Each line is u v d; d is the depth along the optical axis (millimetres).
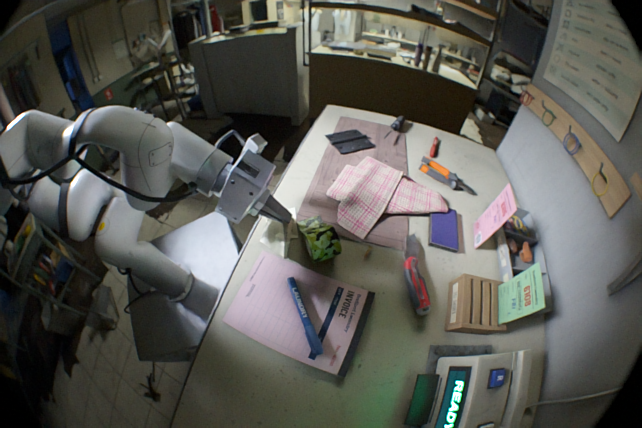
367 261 361
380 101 1798
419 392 189
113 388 512
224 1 3118
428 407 169
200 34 1768
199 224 629
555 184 293
